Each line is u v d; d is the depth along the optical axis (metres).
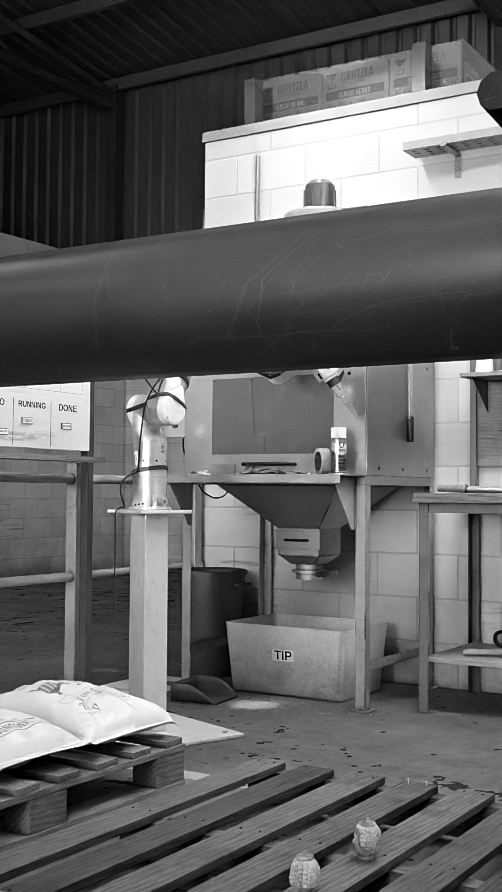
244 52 12.056
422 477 5.083
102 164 13.193
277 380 4.458
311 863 2.099
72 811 3.048
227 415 5.382
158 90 12.804
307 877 2.087
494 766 3.668
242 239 0.302
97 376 0.339
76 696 3.306
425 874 2.233
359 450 4.619
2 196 14.053
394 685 5.202
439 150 5.158
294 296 0.289
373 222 0.282
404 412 4.924
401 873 2.302
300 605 5.552
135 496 4.118
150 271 0.314
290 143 5.681
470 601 5.055
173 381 4.120
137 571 4.119
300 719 4.404
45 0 11.541
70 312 0.327
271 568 5.620
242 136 5.835
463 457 5.139
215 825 2.587
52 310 0.331
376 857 2.335
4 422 4.519
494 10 10.239
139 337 0.317
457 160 5.203
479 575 5.054
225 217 5.870
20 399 4.598
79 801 3.216
